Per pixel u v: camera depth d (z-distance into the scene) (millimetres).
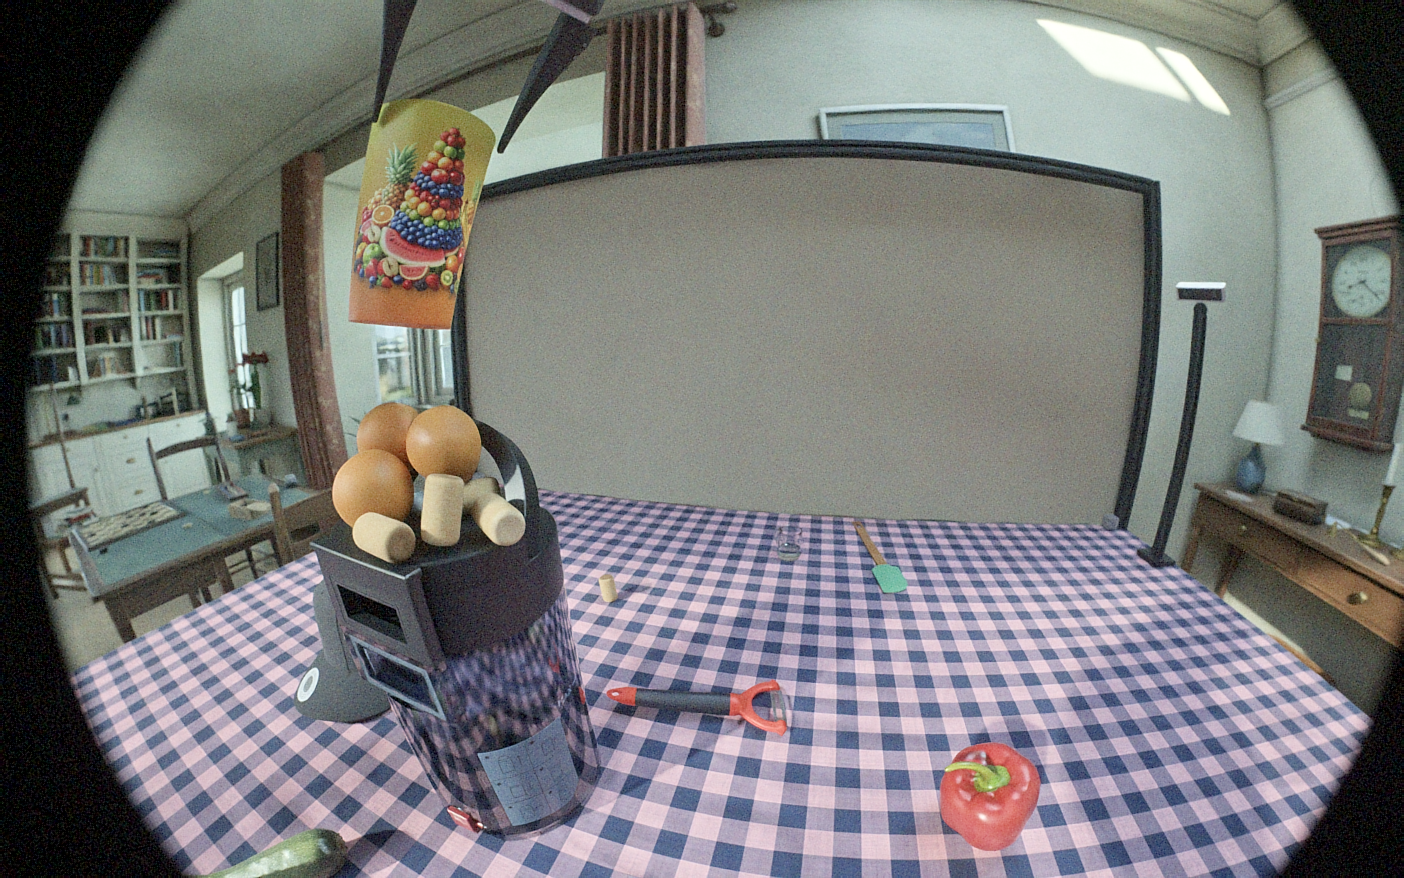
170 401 2336
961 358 808
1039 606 544
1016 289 755
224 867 128
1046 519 826
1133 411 733
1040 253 725
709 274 870
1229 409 1110
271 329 2052
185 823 138
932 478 872
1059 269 720
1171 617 451
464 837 232
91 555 533
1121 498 764
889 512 898
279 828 179
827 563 723
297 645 392
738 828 273
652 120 1225
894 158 737
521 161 2125
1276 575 931
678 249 875
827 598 618
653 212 870
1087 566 634
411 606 181
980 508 853
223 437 1745
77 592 976
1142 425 709
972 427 828
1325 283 687
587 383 979
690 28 1083
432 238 197
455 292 230
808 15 1166
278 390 2137
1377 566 434
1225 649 357
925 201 758
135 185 1334
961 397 824
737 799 301
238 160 1675
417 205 185
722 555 755
